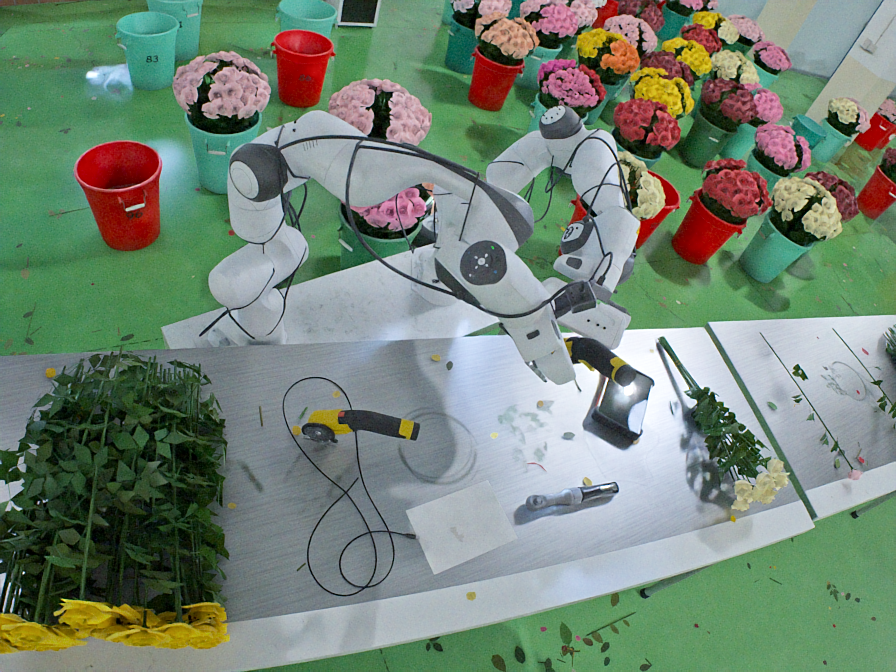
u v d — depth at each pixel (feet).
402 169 2.812
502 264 2.493
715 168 10.828
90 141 9.421
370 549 3.625
